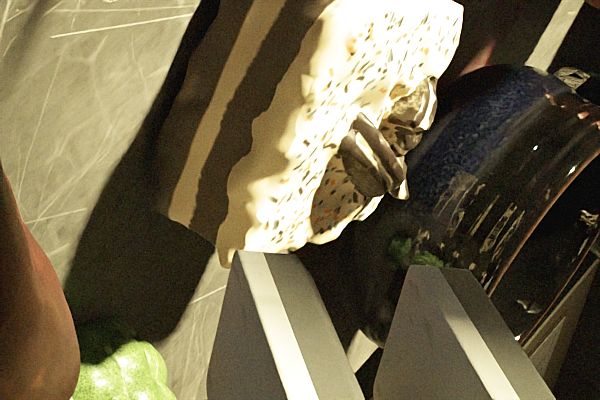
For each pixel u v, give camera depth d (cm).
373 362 232.4
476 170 45.6
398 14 33.5
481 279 45.0
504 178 45.4
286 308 14.5
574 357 257.6
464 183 45.6
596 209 54.4
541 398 13.7
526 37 57.4
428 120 36.6
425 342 15.5
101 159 34.6
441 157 46.0
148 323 42.8
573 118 46.9
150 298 41.9
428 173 46.0
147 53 33.5
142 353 39.2
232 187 34.4
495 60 55.8
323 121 33.7
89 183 34.8
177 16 33.6
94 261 37.5
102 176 35.1
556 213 55.3
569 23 61.4
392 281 46.9
